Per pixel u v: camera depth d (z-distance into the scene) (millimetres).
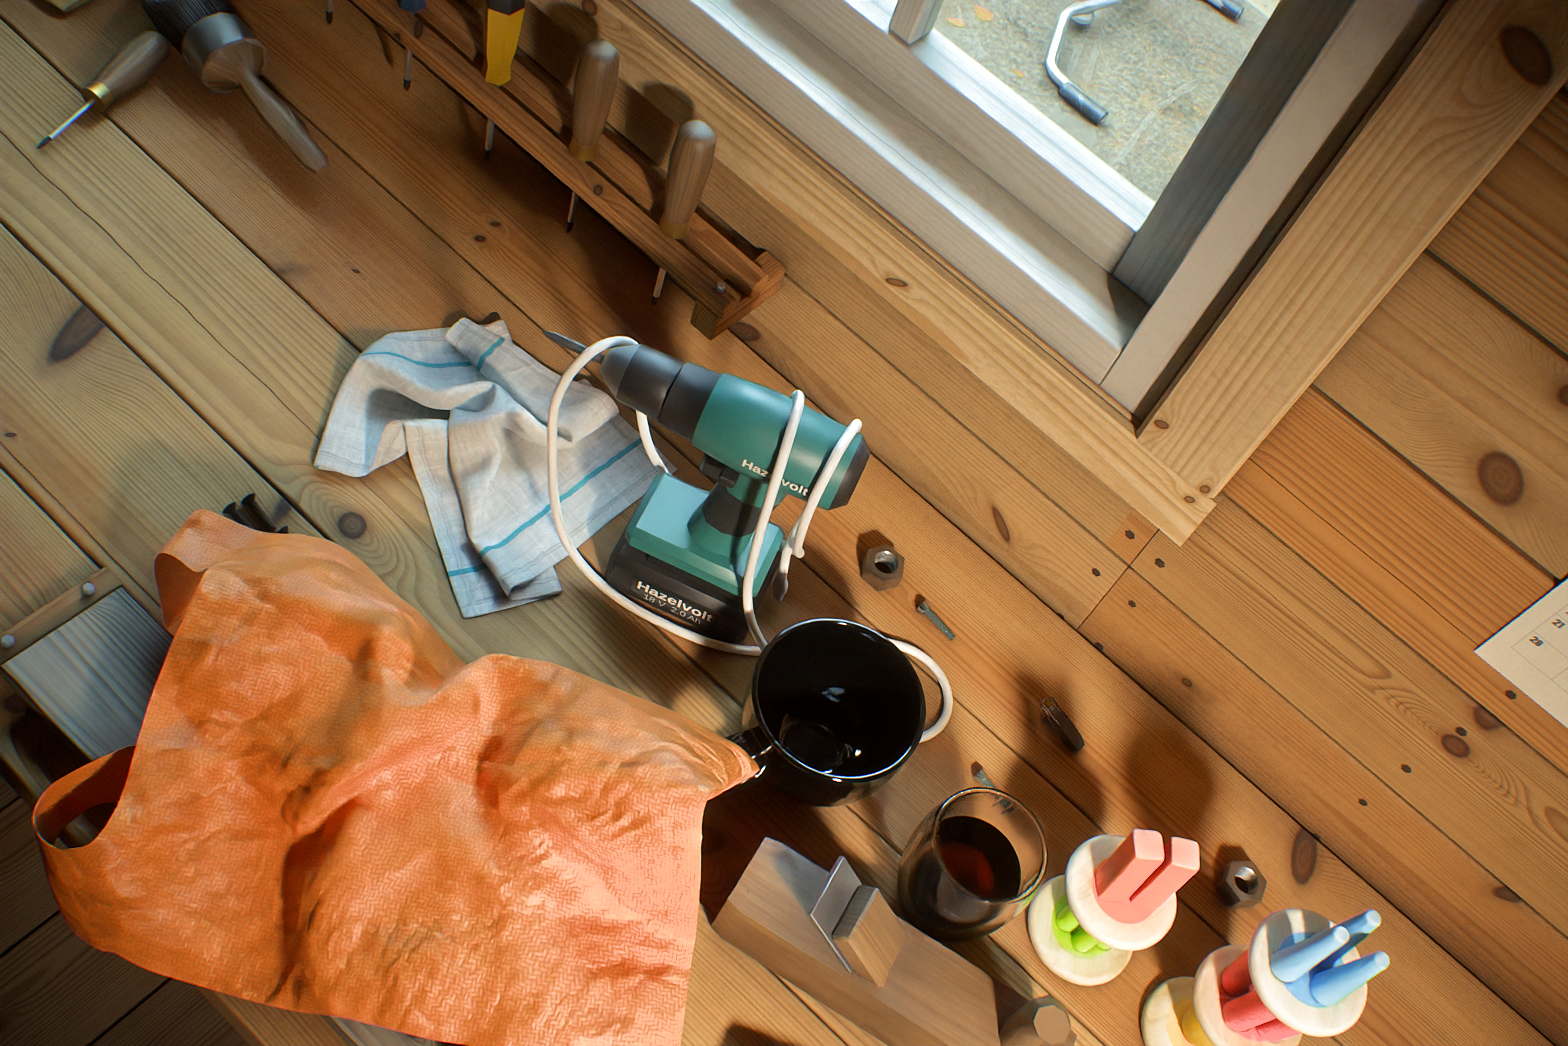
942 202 1105
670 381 1011
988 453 1220
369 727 944
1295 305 939
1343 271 904
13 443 1116
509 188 1360
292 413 1186
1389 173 851
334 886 931
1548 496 918
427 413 1215
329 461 1162
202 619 970
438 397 1186
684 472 1247
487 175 1362
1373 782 1147
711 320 1210
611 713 966
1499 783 1068
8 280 1186
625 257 1351
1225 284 983
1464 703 1048
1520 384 889
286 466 1161
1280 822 1213
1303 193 911
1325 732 1156
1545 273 842
